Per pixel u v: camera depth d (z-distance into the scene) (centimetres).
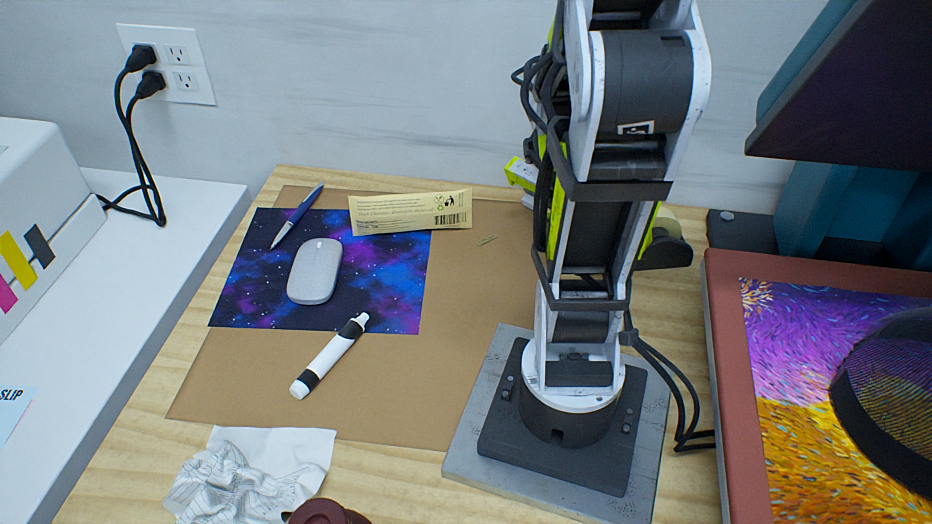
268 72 92.6
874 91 44.5
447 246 88.9
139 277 93.4
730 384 56.9
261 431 68.2
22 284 87.1
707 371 73.7
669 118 37.2
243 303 82.4
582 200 43.6
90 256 96.6
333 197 96.8
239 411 71.5
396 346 77.2
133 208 104.1
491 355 74.1
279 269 86.5
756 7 74.3
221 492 63.5
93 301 90.3
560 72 50.3
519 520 62.4
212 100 97.1
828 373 57.4
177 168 108.6
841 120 49.2
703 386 72.4
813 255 76.6
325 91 92.9
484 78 86.7
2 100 105.8
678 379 73.1
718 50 78.3
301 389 71.3
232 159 104.9
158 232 100.0
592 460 63.2
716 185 91.0
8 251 84.2
